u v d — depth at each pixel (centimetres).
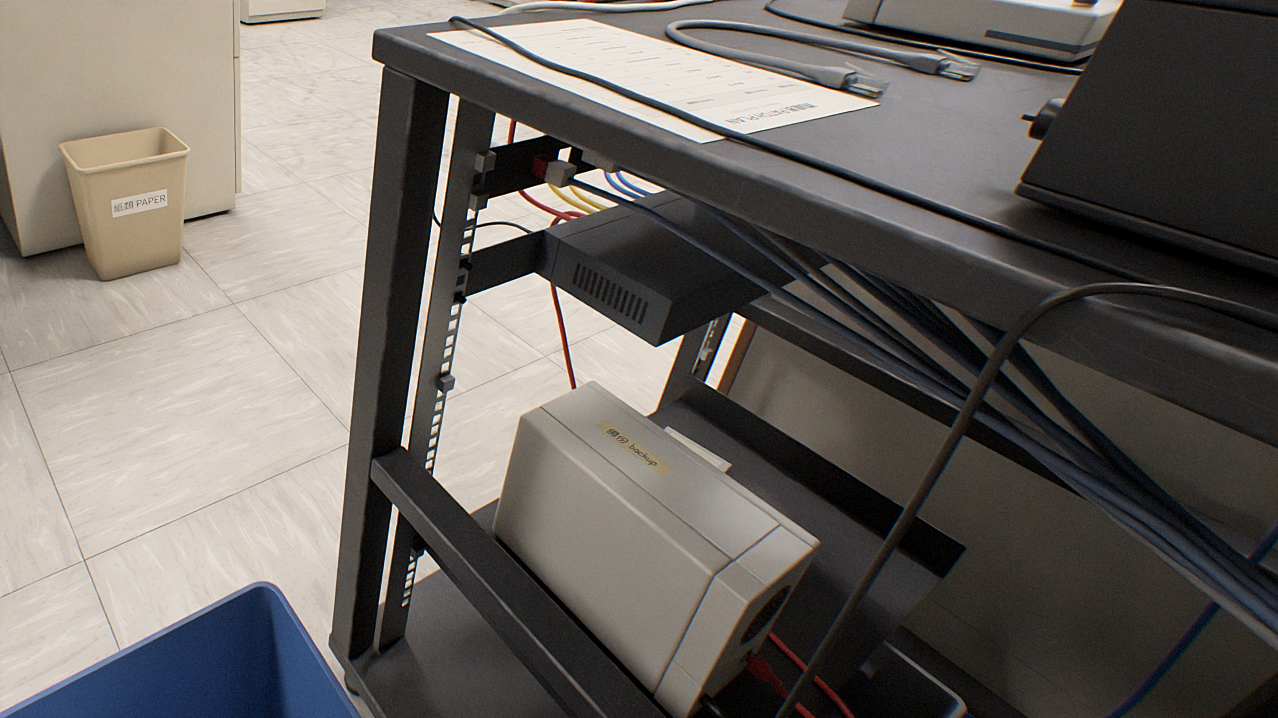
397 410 63.0
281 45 335.9
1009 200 28.2
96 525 102.4
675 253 58.7
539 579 71.5
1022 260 24.0
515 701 76.4
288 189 201.0
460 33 48.7
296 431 120.0
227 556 98.8
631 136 34.2
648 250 58.9
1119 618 72.7
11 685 83.0
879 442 88.0
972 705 77.8
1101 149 25.1
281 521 104.2
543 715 75.2
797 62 42.7
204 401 125.4
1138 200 24.6
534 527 69.6
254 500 107.3
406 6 424.9
